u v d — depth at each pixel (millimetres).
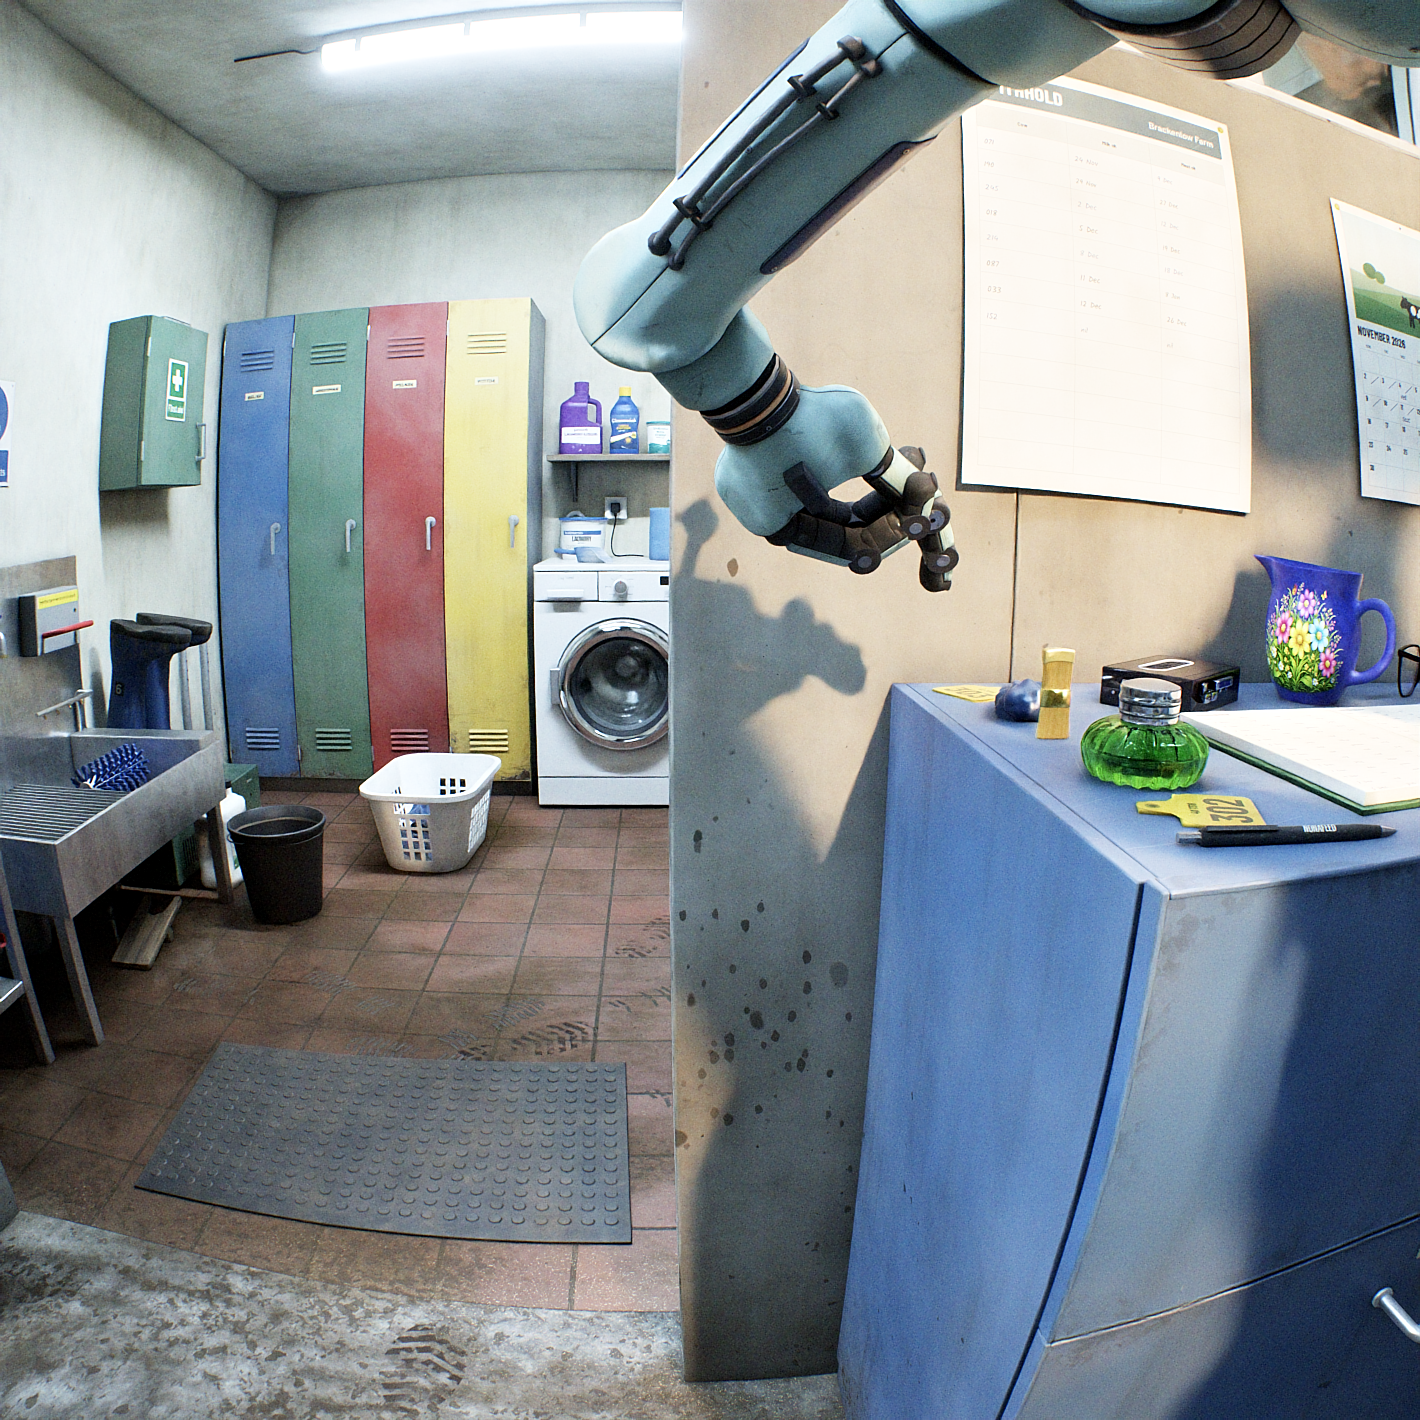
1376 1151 427
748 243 454
